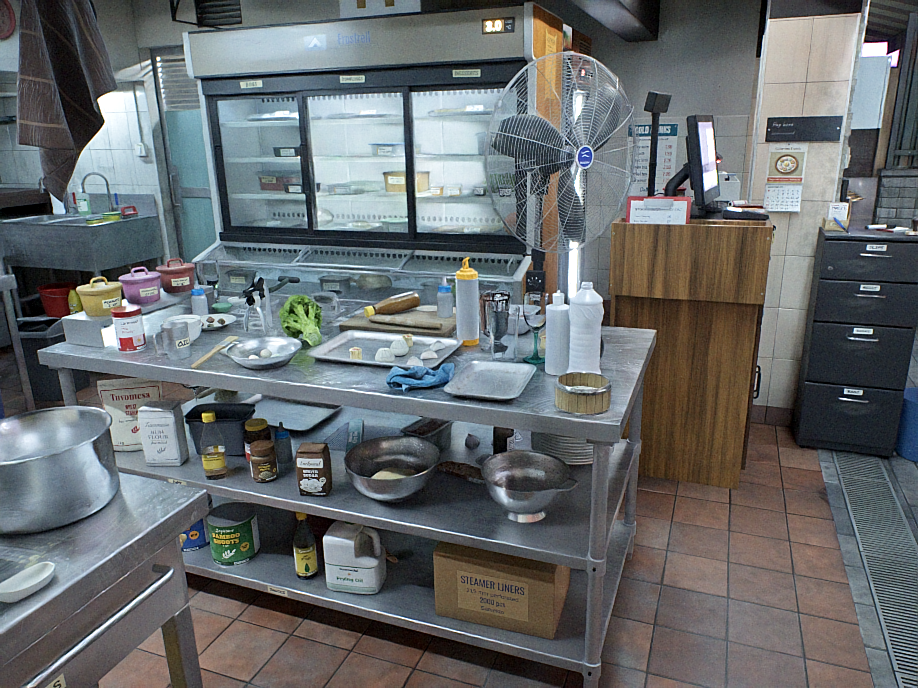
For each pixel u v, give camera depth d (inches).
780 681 74.16
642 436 116.27
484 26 126.94
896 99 196.33
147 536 40.29
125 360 79.63
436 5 146.49
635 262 103.40
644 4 162.88
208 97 156.85
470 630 74.74
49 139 64.95
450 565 74.50
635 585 90.20
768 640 80.10
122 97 191.89
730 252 98.21
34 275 224.79
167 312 100.73
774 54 118.64
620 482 80.31
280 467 85.69
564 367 71.47
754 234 96.41
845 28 114.01
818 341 119.68
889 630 81.21
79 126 72.36
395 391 68.40
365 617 78.91
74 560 37.54
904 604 85.79
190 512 43.51
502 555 73.75
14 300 196.25
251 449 80.94
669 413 113.44
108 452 43.01
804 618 83.53
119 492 44.60
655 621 83.69
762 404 136.17
